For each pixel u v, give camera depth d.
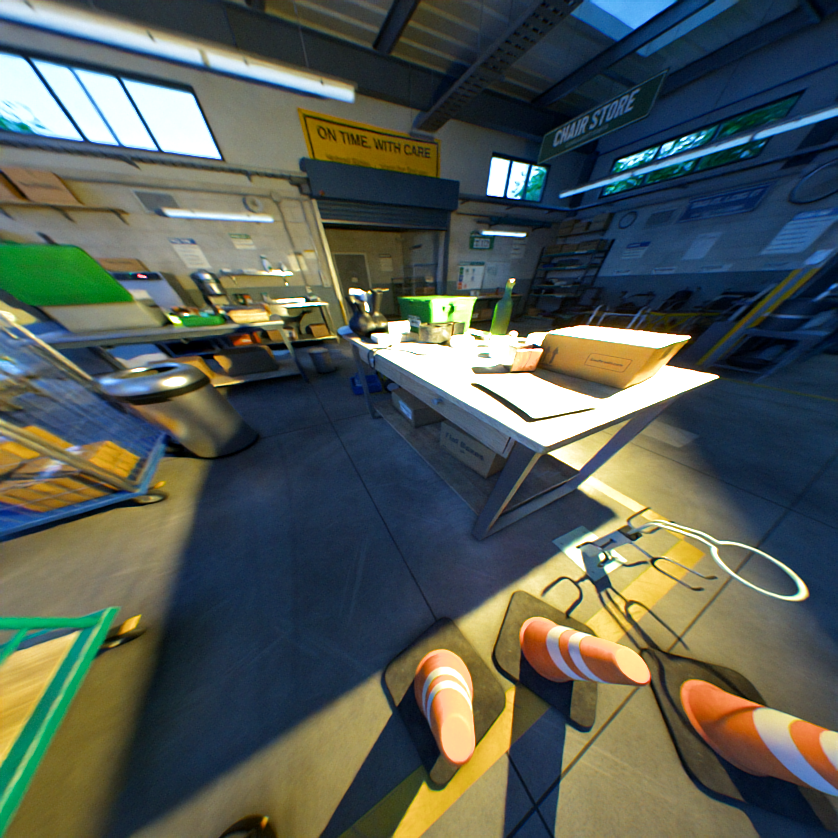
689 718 0.581
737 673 0.645
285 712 0.620
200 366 2.376
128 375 1.277
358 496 1.245
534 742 0.569
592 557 0.935
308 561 0.958
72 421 2.072
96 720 0.617
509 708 0.615
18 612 0.833
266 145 2.968
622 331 0.660
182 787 0.530
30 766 0.476
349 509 1.175
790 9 2.546
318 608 0.818
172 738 0.589
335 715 0.613
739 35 2.807
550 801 0.504
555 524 1.071
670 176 8.165
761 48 2.936
